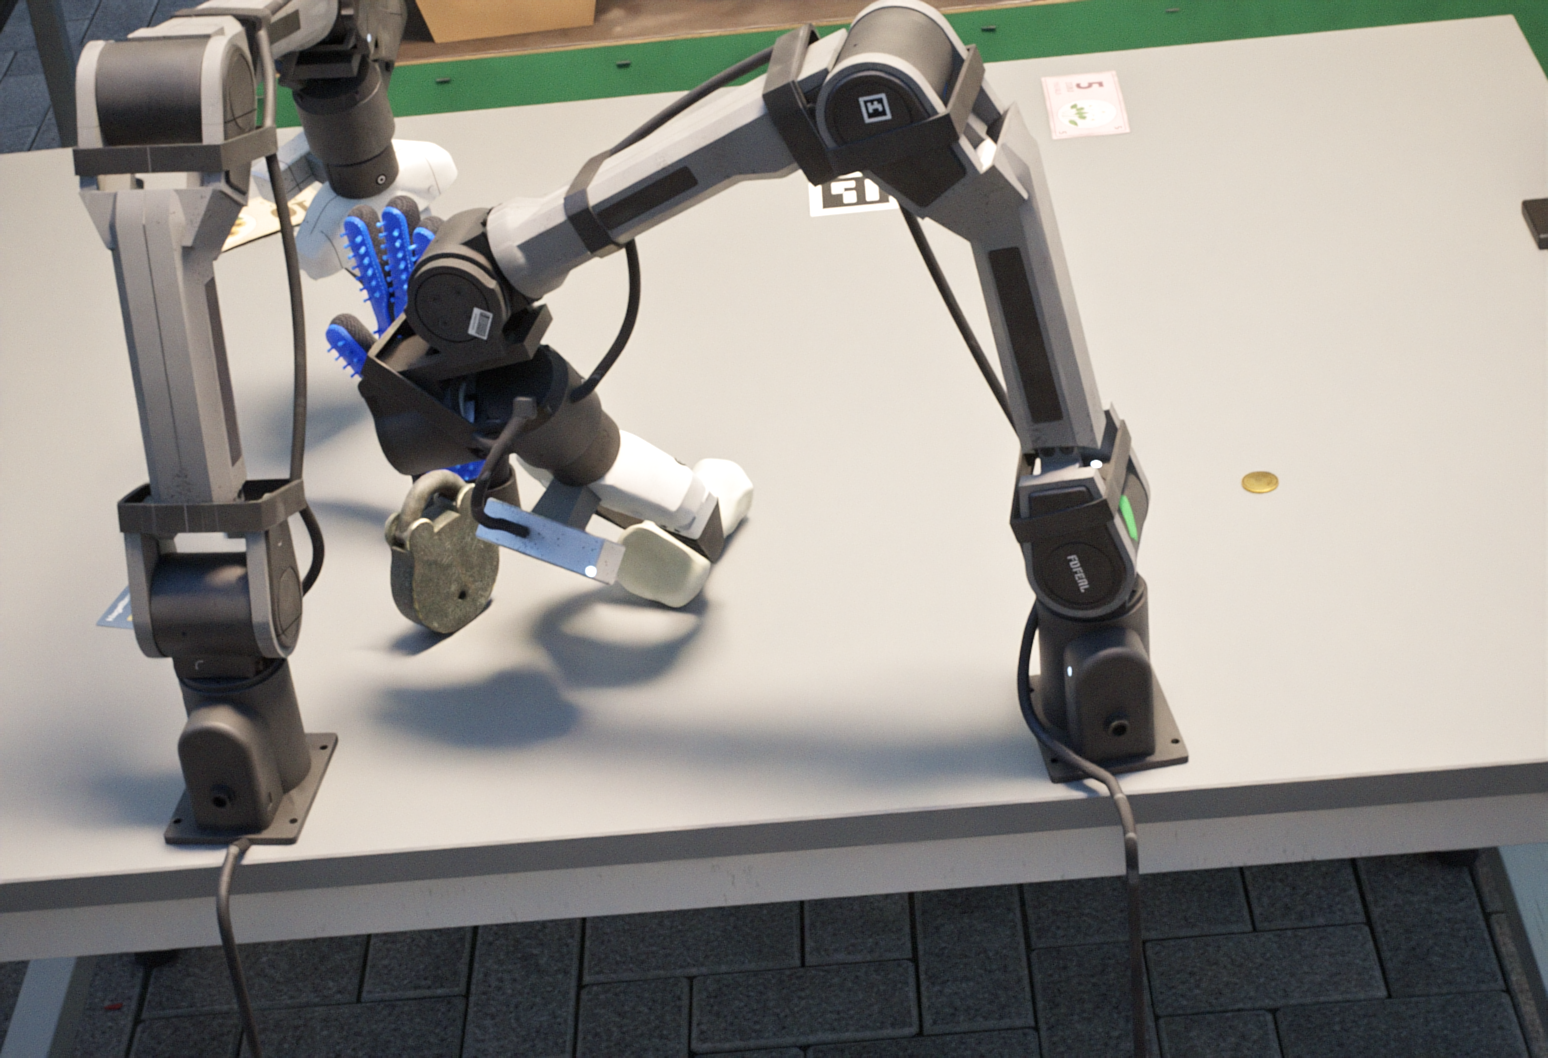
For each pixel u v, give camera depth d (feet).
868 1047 9.114
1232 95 7.930
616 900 5.639
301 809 5.639
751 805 5.539
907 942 9.514
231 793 5.546
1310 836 5.555
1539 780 5.444
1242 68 8.067
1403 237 7.161
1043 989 9.252
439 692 5.952
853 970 9.420
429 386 5.517
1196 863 5.589
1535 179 7.347
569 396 5.513
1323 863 9.631
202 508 5.389
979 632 5.939
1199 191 7.475
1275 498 6.245
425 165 6.553
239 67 5.294
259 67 5.545
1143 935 9.428
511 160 8.040
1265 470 6.341
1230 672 5.741
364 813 5.638
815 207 7.614
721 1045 9.190
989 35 8.477
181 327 5.263
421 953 9.702
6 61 16.560
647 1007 9.366
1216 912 9.478
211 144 5.196
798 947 9.547
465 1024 9.413
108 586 6.414
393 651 6.092
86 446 6.944
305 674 6.053
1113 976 9.270
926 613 6.015
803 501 6.422
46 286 7.676
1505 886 8.408
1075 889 9.644
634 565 6.098
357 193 6.443
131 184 5.288
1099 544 5.308
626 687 5.901
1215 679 5.726
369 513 6.561
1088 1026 9.090
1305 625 5.847
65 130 10.777
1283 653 5.776
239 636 5.465
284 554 5.505
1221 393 6.629
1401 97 7.815
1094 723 5.463
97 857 5.606
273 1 5.581
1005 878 5.609
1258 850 5.573
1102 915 9.524
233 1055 9.384
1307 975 9.188
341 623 6.200
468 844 5.529
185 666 5.545
